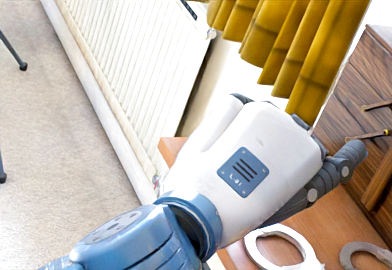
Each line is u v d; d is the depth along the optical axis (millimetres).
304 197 710
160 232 564
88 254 553
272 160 681
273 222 692
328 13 1146
